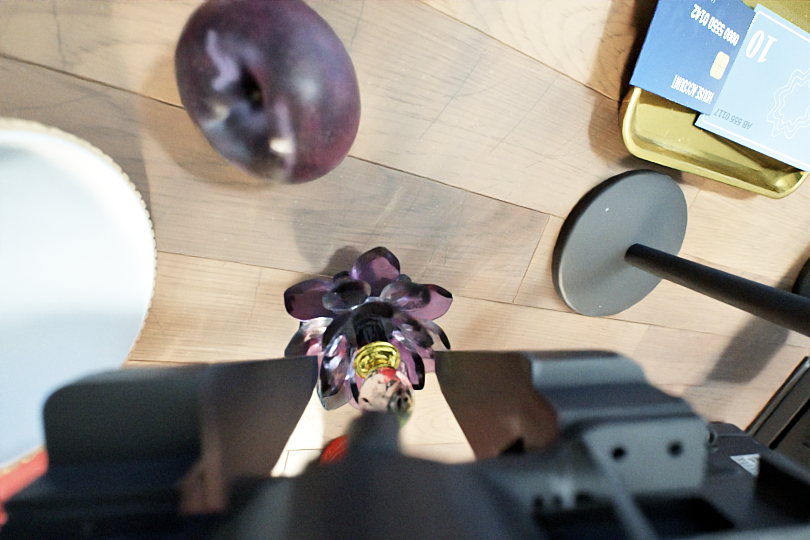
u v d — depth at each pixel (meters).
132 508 0.055
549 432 0.063
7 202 0.117
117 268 0.137
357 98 0.108
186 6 0.116
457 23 0.142
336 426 0.214
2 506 0.052
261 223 0.152
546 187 0.188
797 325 0.133
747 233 0.257
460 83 0.152
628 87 0.170
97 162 0.105
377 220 0.167
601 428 0.057
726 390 0.355
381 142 0.152
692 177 0.217
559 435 0.059
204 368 0.065
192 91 0.092
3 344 0.120
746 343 0.326
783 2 0.180
